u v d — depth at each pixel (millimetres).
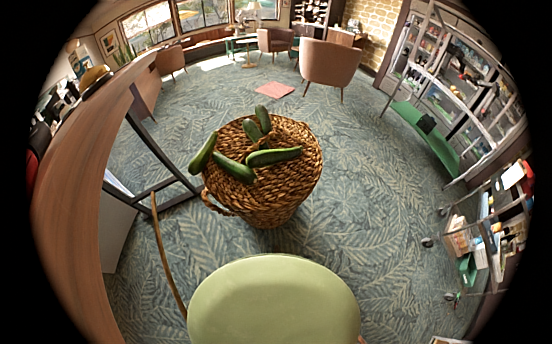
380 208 952
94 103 63
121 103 218
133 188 928
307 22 2785
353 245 820
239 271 208
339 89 1870
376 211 940
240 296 178
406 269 698
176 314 511
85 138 57
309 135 550
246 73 2034
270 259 229
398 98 1831
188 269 692
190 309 162
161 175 1013
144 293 528
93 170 117
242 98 1580
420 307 499
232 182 430
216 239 812
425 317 428
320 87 1837
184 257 727
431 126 1064
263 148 454
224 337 133
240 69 2157
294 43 2277
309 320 158
